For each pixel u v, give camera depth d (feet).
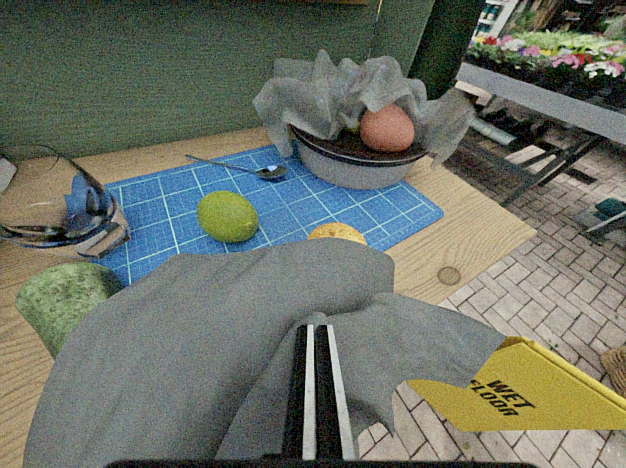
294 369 0.248
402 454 2.670
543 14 23.663
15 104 0.844
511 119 6.257
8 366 0.530
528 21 17.550
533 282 4.409
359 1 1.136
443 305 3.942
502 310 3.969
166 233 0.798
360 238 0.722
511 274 4.489
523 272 4.544
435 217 0.961
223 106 1.205
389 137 0.819
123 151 1.114
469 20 1.045
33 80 0.822
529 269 4.604
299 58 1.214
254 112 1.315
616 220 5.271
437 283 0.763
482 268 0.818
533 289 4.301
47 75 0.829
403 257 0.823
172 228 0.815
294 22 1.081
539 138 5.794
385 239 0.859
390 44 1.248
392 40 1.229
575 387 1.682
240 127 1.341
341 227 0.733
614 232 5.250
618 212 5.138
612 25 15.368
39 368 0.531
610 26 15.442
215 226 0.649
